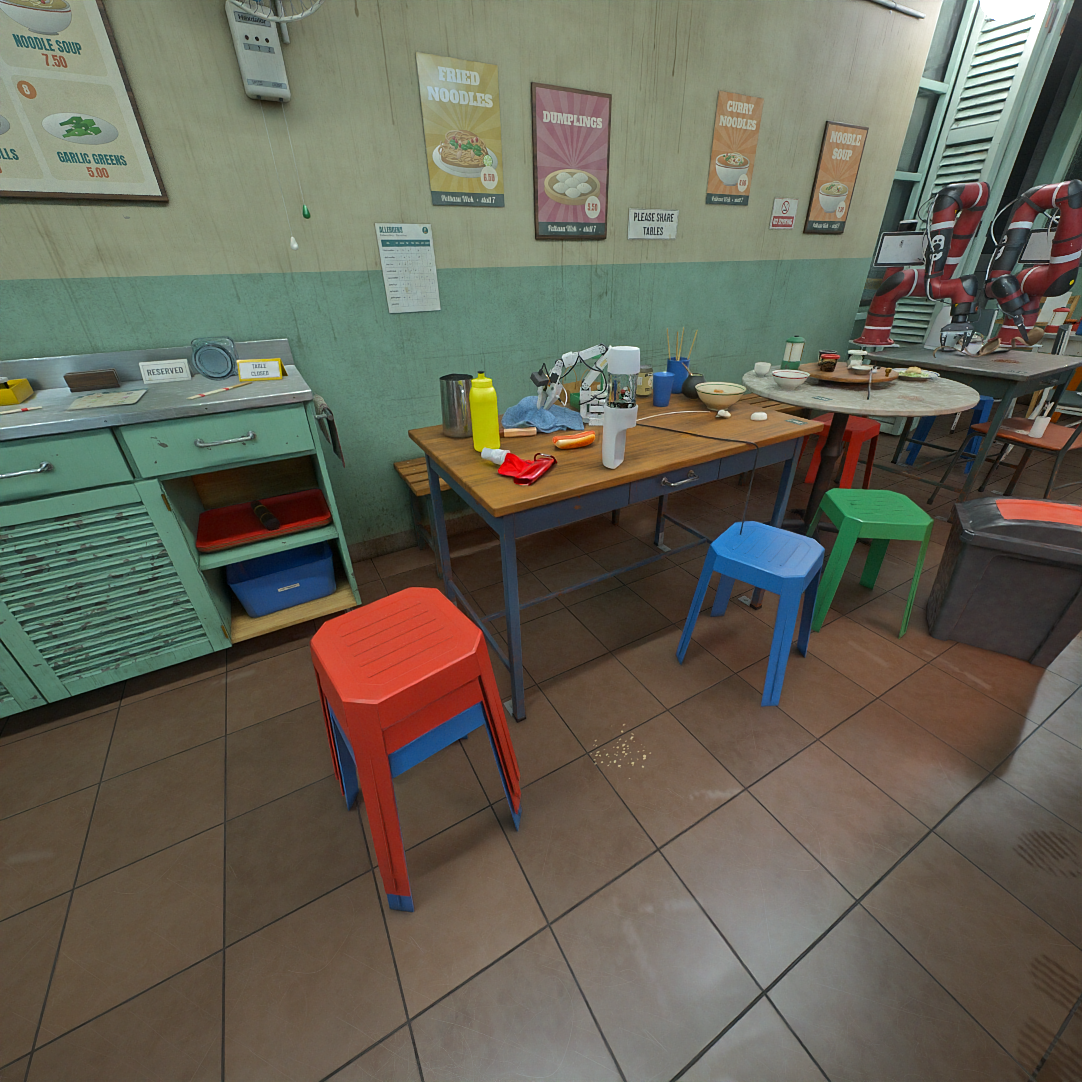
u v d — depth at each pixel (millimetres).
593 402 1547
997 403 4469
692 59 2065
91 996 934
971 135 2898
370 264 1802
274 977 953
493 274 2035
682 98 2115
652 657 1700
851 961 958
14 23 1200
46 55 1243
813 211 2739
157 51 1341
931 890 1062
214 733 1457
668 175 2233
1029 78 2729
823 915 1026
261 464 1895
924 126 6354
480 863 1127
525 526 1171
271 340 1736
